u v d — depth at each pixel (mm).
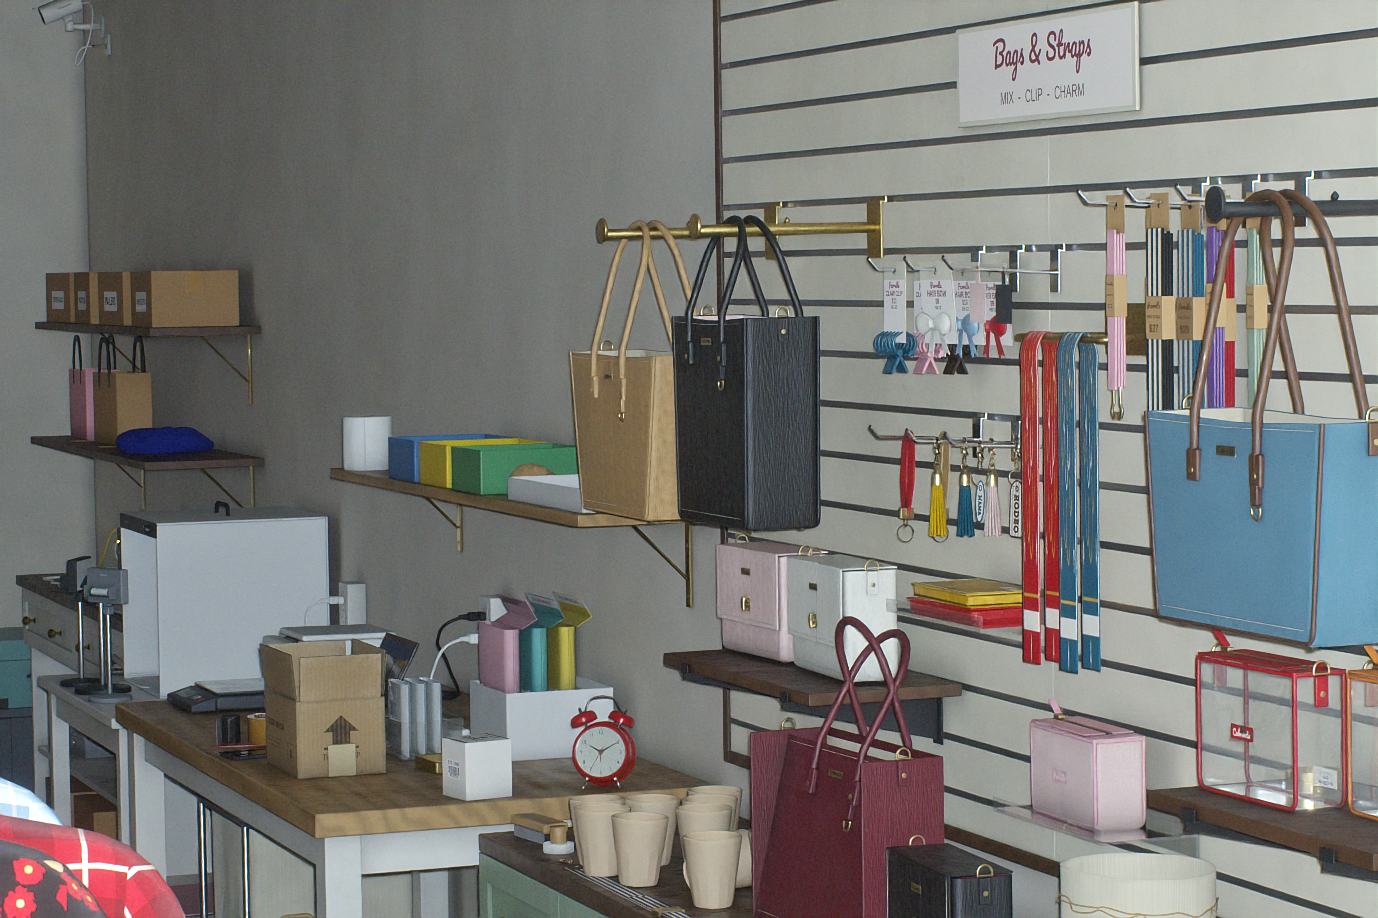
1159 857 4096
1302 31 3962
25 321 10631
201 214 9244
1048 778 4395
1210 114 4192
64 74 10639
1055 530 4398
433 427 7302
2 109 10577
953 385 4864
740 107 5576
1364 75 3843
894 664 4863
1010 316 4514
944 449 4770
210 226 9151
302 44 8203
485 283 6931
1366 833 3555
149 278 8669
